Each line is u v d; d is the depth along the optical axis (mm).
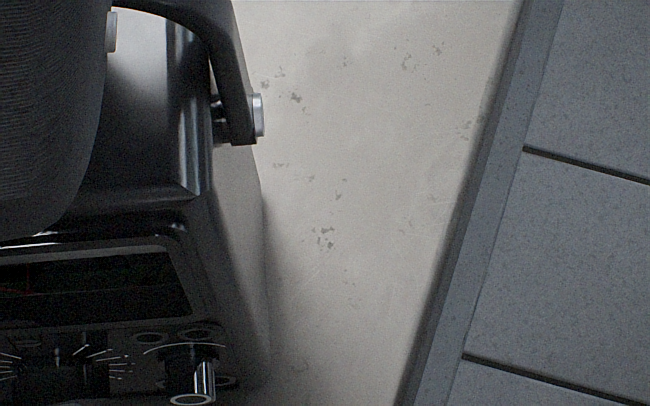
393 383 446
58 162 208
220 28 307
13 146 203
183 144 319
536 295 1395
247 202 406
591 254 1405
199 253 343
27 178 206
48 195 213
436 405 1201
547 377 1370
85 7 199
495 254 1410
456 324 1223
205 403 413
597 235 1411
